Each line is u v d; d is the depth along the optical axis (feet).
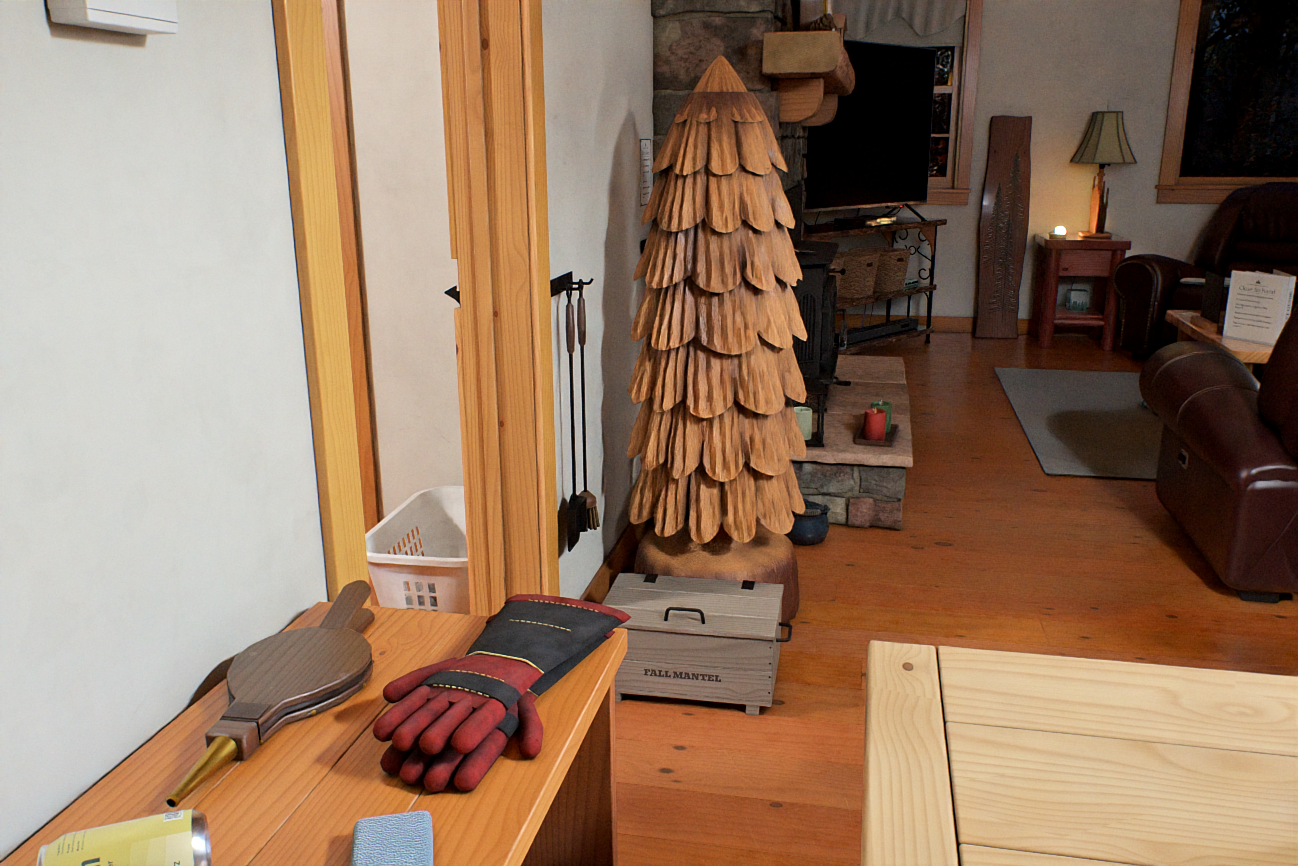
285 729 3.685
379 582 9.125
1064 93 22.300
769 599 8.503
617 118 9.841
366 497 11.068
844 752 7.628
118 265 3.446
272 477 4.407
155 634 3.721
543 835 4.660
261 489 4.331
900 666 3.696
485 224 7.460
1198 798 2.952
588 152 8.923
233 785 3.366
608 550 10.357
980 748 3.198
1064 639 9.328
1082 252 21.585
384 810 3.237
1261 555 9.764
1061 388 18.492
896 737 3.259
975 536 11.745
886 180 21.349
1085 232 22.081
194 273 3.833
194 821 2.857
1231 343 14.805
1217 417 10.420
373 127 10.064
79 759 3.385
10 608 3.078
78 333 3.287
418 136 9.997
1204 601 10.078
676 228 8.568
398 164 10.110
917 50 21.249
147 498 3.643
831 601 10.114
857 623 9.654
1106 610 9.896
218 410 4.017
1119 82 22.035
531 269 7.537
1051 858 2.709
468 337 7.754
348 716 3.766
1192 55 21.893
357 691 3.922
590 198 9.058
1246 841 2.771
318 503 4.790
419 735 3.356
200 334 3.885
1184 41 21.539
